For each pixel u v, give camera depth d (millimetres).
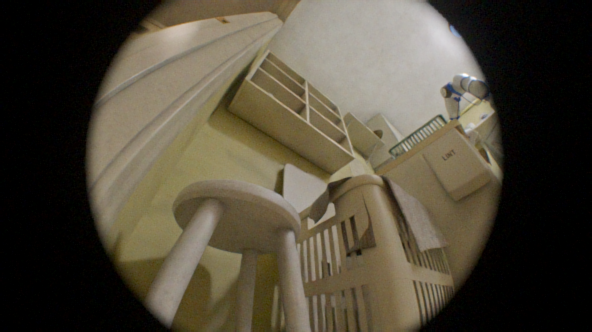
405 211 354
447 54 1535
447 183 527
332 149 944
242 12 1424
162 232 396
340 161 1000
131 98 173
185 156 552
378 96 1903
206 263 419
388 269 271
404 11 1341
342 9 1387
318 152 962
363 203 366
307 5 1381
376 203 358
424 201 640
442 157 576
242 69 814
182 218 316
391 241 304
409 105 1948
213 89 334
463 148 526
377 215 340
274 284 493
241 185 273
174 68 244
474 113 1770
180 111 222
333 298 494
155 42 248
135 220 331
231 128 765
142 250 347
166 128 202
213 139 666
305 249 550
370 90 1864
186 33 323
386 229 319
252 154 753
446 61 1583
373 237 313
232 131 758
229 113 815
